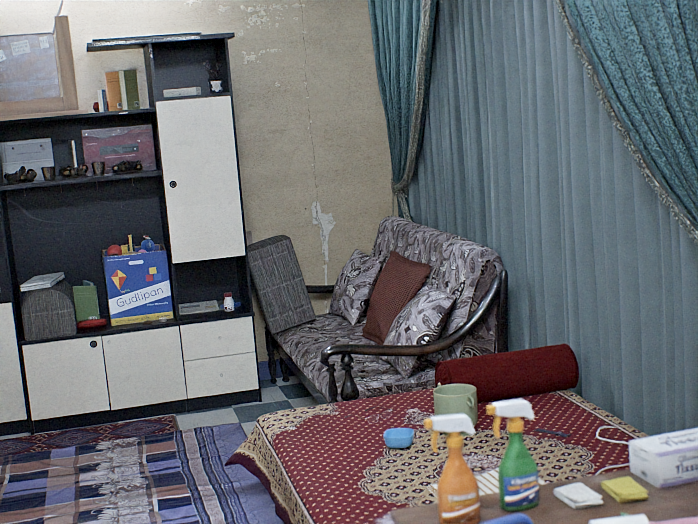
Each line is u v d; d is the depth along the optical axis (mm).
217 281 6129
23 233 5843
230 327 5717
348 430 3873
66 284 5815
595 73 3855
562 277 4357
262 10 6009
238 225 5657
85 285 5903
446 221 5732
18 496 4663
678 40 3038
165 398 5683
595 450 3460
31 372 5501
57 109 5363
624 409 3838
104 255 5737
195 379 5708
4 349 5497
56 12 5756
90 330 5603
